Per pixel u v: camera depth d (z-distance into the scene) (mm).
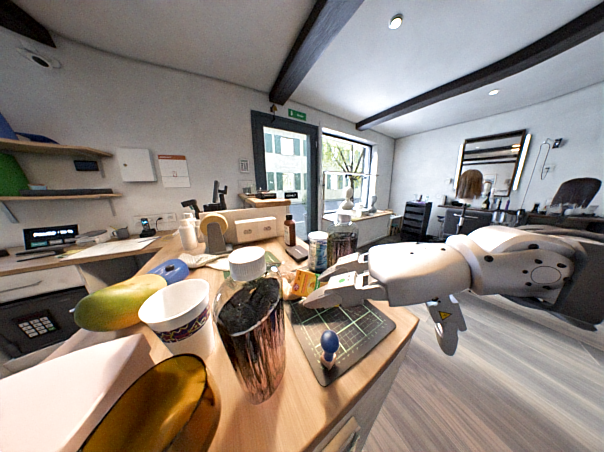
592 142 1261
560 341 765
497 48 897
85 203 1010
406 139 3000
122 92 1001
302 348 204
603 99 1223
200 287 209
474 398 564
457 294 1267
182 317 148
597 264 67
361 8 738
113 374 111
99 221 1077
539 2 691
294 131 1894
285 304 291
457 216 1596
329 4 664
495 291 89
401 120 2262
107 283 897
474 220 1454
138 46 894
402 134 2900
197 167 1409
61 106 853
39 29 757
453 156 2338
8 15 691
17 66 763
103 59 907
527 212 1628
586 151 1283
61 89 841
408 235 2628
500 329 866
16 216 842
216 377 164
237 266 114
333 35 845
